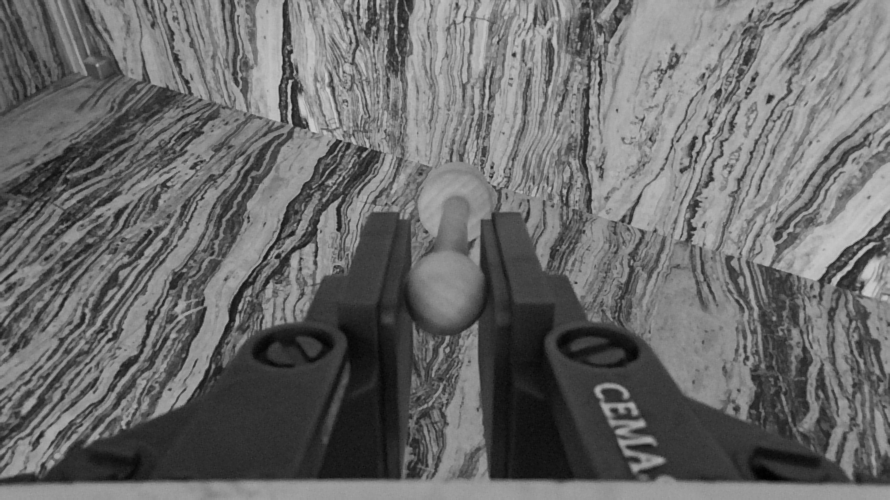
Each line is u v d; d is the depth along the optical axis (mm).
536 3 438
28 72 594
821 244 476
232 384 64
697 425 57
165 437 64
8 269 445
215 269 459
